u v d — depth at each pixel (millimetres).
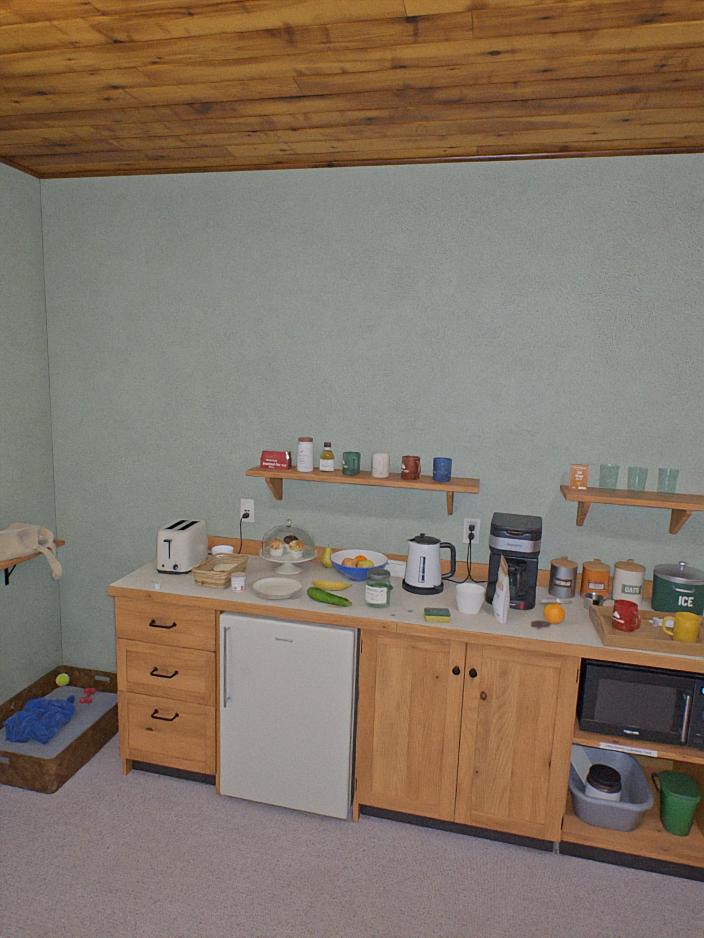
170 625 2506
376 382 2736
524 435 2626
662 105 1970
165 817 2466
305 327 2772
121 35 1657
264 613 2372
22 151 2625
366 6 1485
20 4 1528
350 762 2427
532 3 1450
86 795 2575
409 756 2362
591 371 2525
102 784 2645
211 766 2567
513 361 2589
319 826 2447
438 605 2432
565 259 2482
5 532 2693
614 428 2539
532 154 2432
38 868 2200
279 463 2761
